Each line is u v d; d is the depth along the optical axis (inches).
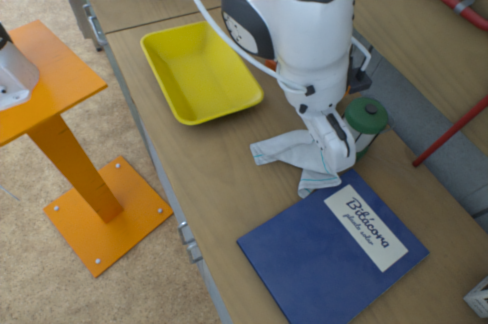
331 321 18.92
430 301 20.51
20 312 48.35
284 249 21.00
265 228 21.66
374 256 21.22
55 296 49.86
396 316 19.87
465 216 23.97
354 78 17.73
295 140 25.55
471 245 22.78
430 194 24.74
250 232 21.43
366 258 21.11
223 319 39.87
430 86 22.85
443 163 27.26
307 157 24.06
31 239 54.13
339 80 14.84
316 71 13.86
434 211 23.99
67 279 51.29
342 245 21.45
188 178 23.80
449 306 20.45
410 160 26.31
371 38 26.05
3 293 49.52
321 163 23.42
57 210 56.62
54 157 36.84
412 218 23.53
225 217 22.43
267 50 14.43
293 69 14.28
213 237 21.61
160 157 24.56
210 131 26.22
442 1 19.28
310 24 11.57
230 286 20.04
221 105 27.62
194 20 33.68
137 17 33.21
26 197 57.97
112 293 50.76
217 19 34.08
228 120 26.96
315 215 22.45
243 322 19.02
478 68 19.54
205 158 24.82
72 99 28.37
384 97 30.52
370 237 21.91
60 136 35.46
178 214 42.96
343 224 22.26
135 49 30.64
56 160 37.38
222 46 29.05
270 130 26.76
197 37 30.17
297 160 24.41
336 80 14.69
